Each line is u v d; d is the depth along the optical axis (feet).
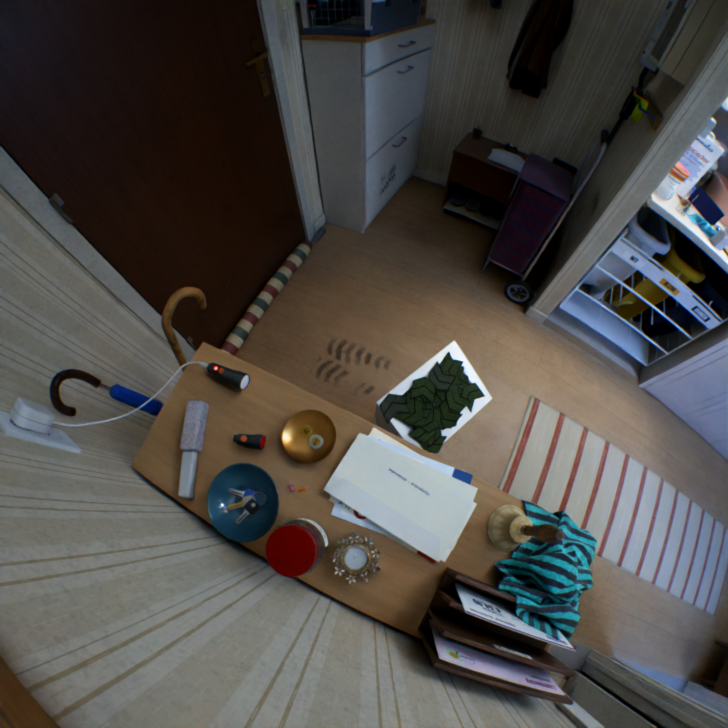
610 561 4.107
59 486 0.939
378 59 2.267
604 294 4.414
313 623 1.236
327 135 3.419
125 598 0.678
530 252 3.923
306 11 1.599
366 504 1.634
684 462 4.422
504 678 1.143
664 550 4.105
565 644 1.235
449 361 2.770
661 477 4.373
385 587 1.599
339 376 4.688
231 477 1.623
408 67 2.770
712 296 2.559
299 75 2.465
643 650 3.780
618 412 4.600
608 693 2.966
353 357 4.750
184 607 0.827
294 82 2.504
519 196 3.172
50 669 0.329
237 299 4.417
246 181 3.126
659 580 4.005
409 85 3.148
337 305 4.938
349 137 3.352
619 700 2.884
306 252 4.988
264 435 1.697
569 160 3.711
